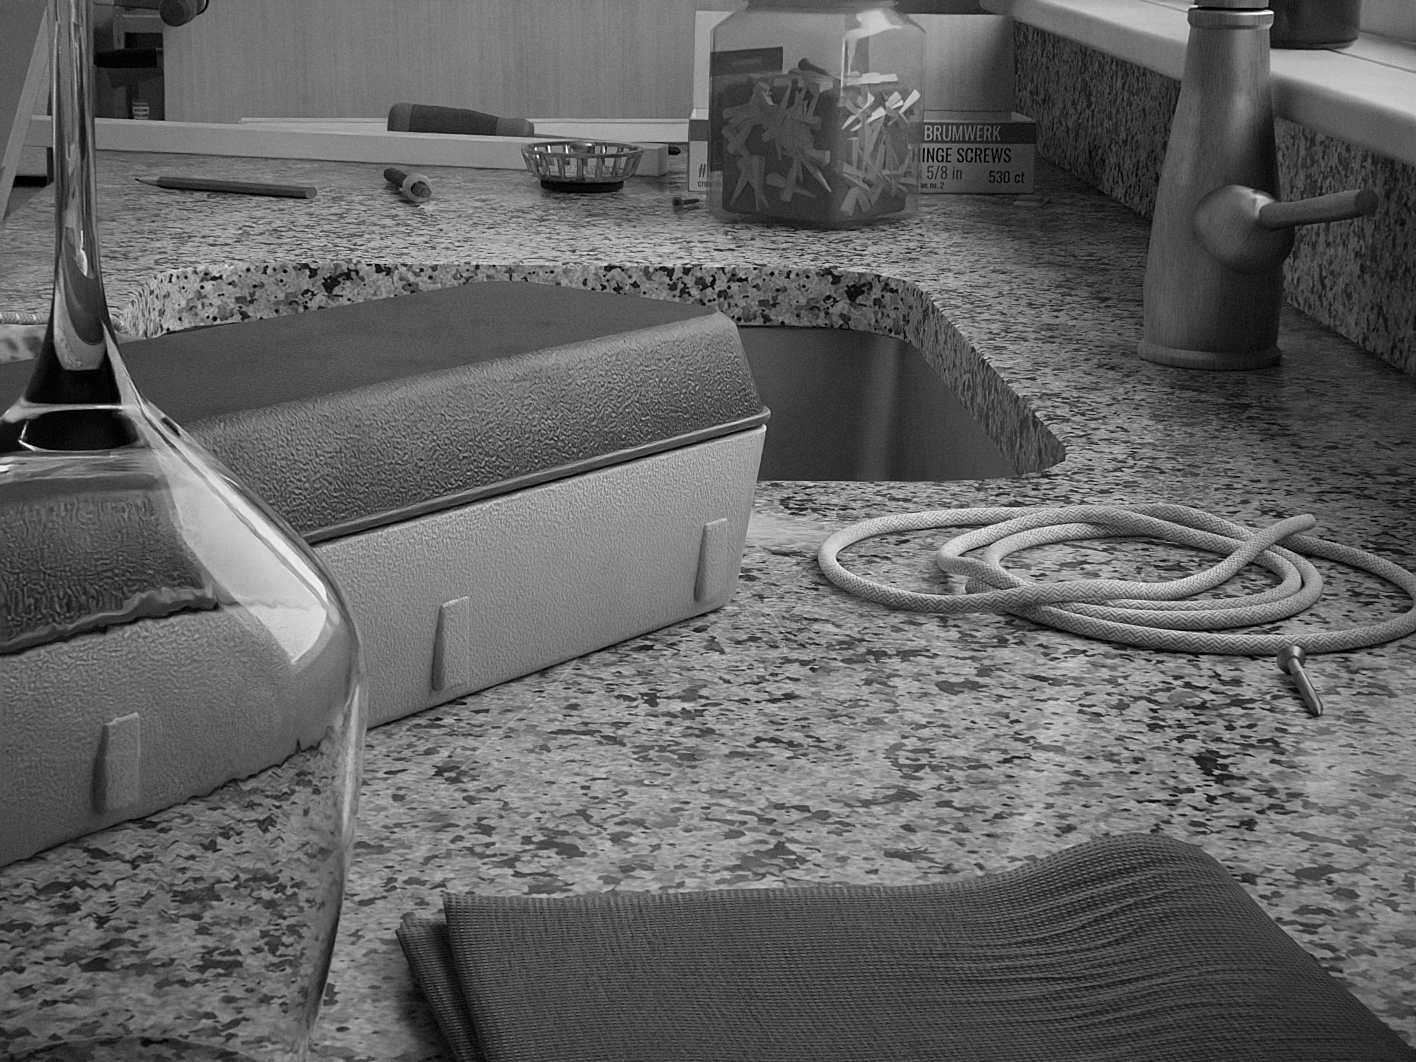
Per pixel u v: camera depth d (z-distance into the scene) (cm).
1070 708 73.7
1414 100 111.4
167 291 143.1
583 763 68.5
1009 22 185.8
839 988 53.8
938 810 65.7
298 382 69.3
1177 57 141.0
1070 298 139.9
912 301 143.9
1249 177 120.3
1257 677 76.8
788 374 150.2
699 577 80.4
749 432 80.9
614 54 212.2
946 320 133.9
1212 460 103.7
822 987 53.8
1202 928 56.3
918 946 55.7
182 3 196.0
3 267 142.7
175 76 210.3
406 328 77.1
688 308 81.3
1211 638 78.7
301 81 211.0
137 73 281.2
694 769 68.3
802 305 148.9
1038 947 55.8
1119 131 176.7
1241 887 59.3
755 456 81.4
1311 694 74.1
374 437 68.6
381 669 70.0
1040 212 172.1
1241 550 87.2
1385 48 140.1
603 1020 51.7
